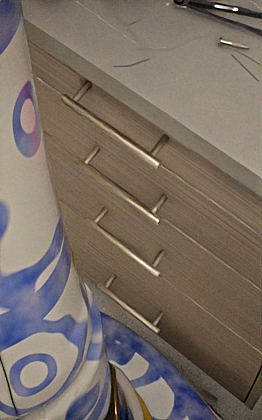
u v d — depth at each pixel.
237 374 1.213
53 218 0.303
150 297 1.232
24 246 0.287
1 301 0.295
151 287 1.186
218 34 0.693
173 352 1.475
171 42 0.691
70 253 0.333
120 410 0.473
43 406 0.341
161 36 0.694
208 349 1.222
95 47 0.691
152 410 0.613
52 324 0.321
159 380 0.627
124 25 0.702
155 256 1.059
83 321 0.346
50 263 0.307
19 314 0.303
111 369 0.443
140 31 0.698
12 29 0.241
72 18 0.708
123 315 1.513
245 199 0.738
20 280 0.294
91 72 0.697
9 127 0.255
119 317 1.512
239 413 1.416
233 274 0.906
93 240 1.216
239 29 0.692
